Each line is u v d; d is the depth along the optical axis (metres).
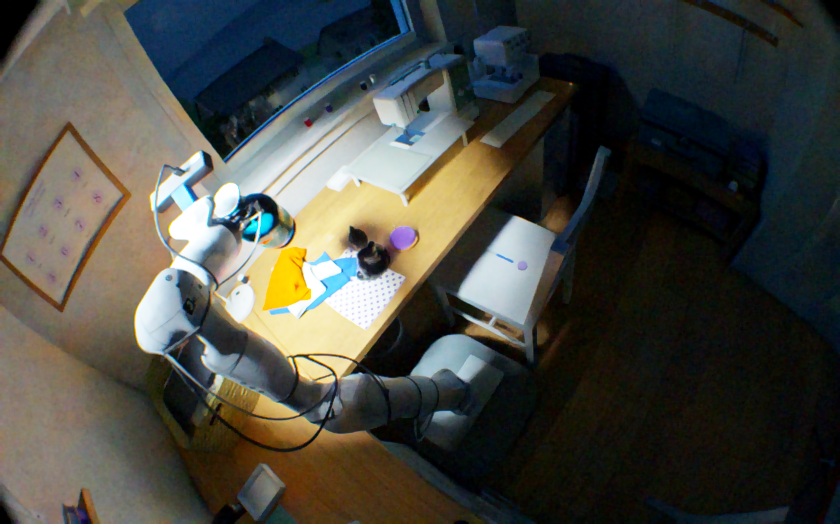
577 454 1.146
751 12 0.458
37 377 0.312
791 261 0.868
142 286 0.757
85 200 0.478
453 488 0.865
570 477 1.102
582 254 1.616
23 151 0.206
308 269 0.944
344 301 0.887
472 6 1.269
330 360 0.806
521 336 1.483
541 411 1.285
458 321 1.598
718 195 1.110
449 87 1.010
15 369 0.221
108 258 0.616
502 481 1.169
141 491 0.458
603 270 1.540
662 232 1.552
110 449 0.465
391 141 1.093
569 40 1.506
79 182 0.439
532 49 1.741
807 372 0.811
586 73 1.401
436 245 0.912
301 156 1.068
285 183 1.070
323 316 0.881
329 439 0.697
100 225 0.553
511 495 1.127
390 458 0.648
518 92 1.169
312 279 0.921
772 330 1.047
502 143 1.081
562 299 1.494
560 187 1.766
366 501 0.603
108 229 0.587
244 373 0.318
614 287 1.479
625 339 1.337
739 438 0.884
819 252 0.657
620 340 1.342
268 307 0.936
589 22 1.302
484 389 1.104
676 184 1.419
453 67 0.958
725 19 0.642
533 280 1.112
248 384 0.330
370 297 0.874
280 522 0.595
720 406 1.010
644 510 0.912
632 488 0.988
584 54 1.527
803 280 0.834
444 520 0.551
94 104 0.379
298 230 1.095
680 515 0.609
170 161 0.688
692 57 1.011
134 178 0.607
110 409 0.588
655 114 1.113
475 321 1.355
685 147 1.101
